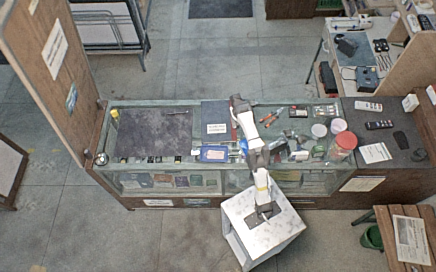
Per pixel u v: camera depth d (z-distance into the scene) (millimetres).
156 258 2301
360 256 2251
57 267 2297
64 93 1334
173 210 2483
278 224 1502
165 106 1919
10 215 2516
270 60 3275
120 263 2293
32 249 2371
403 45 2161
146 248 2341
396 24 2107
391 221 1961
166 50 3413
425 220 1941
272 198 1570
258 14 3660
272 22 3579
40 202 2563
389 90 1921
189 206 2346
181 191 2125
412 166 1624
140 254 2320
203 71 3233
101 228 2432
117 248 2349
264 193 1368
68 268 2290
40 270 2291
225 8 3738
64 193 2595
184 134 1778
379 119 1781
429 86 1722
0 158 2358
